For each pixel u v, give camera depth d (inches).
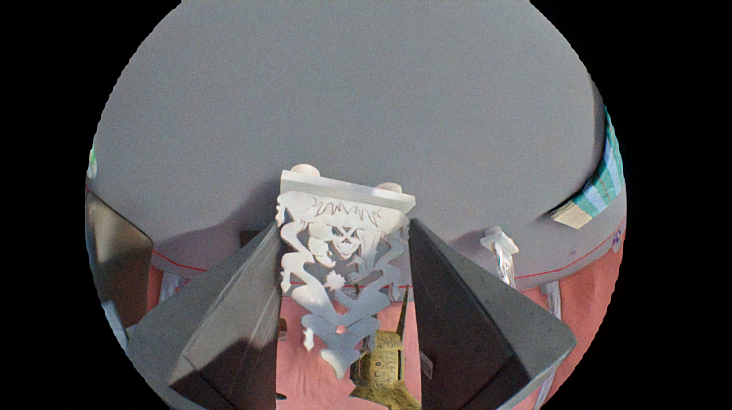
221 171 3.68
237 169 3.64
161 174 3.66
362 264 3.23
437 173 3.62
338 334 2.65
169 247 9.11
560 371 12.24
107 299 3.53
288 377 17.68
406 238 3.67
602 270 11.92
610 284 8.94
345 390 17.33
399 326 11.57
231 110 2.51
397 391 8.85
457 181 3.78
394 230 3.68
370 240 3.46
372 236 3.50
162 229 6.75
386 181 3.89
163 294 19.08
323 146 3.18
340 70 2.11
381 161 3.43
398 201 3.65
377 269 3.30
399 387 9.12
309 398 16.72
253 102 2.44
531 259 8.86
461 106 2.40
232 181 3.96
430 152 3.19
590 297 12.98
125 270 5.57
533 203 4.28
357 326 2.78
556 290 20.13
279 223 3.16
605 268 11.32
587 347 8.08
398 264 8.62
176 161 3.34
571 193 3.74
